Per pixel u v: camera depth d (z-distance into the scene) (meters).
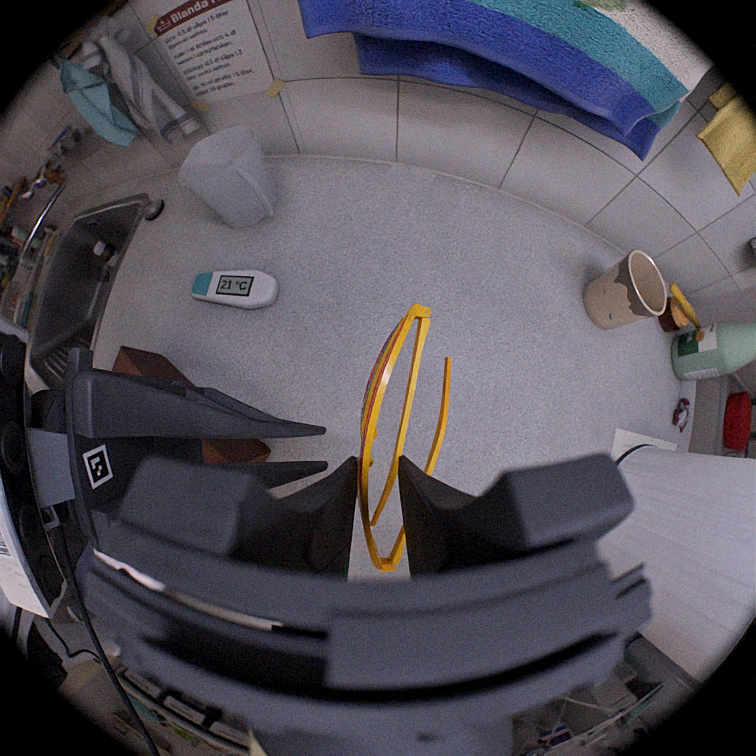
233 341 0.313
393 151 0.309
